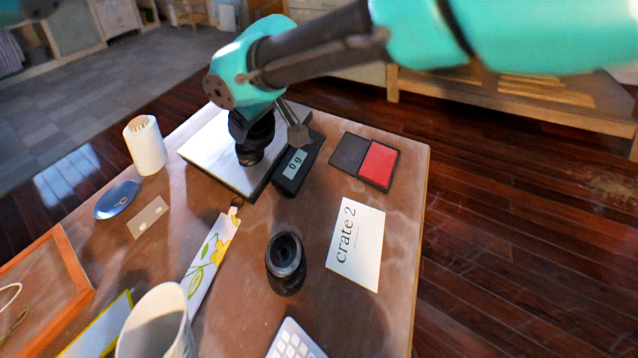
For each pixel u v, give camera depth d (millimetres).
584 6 102
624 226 989
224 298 398
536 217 1055
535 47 116
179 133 762
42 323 387
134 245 487
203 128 720
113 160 1645
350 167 580
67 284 430
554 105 1339
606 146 1305
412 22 147
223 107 289
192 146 661
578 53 108
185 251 466
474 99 1529
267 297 393
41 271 453
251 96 259
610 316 786
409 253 421
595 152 1283
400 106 1774
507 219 1061
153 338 337
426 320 827
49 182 1545
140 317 326
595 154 1273
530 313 813
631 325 765
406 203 495
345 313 366
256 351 343
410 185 527
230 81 267
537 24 111
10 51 2901
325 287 395
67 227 536
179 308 346
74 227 534
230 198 550
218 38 3468
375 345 335
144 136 597
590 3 101
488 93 1487
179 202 557
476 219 1075
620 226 991
